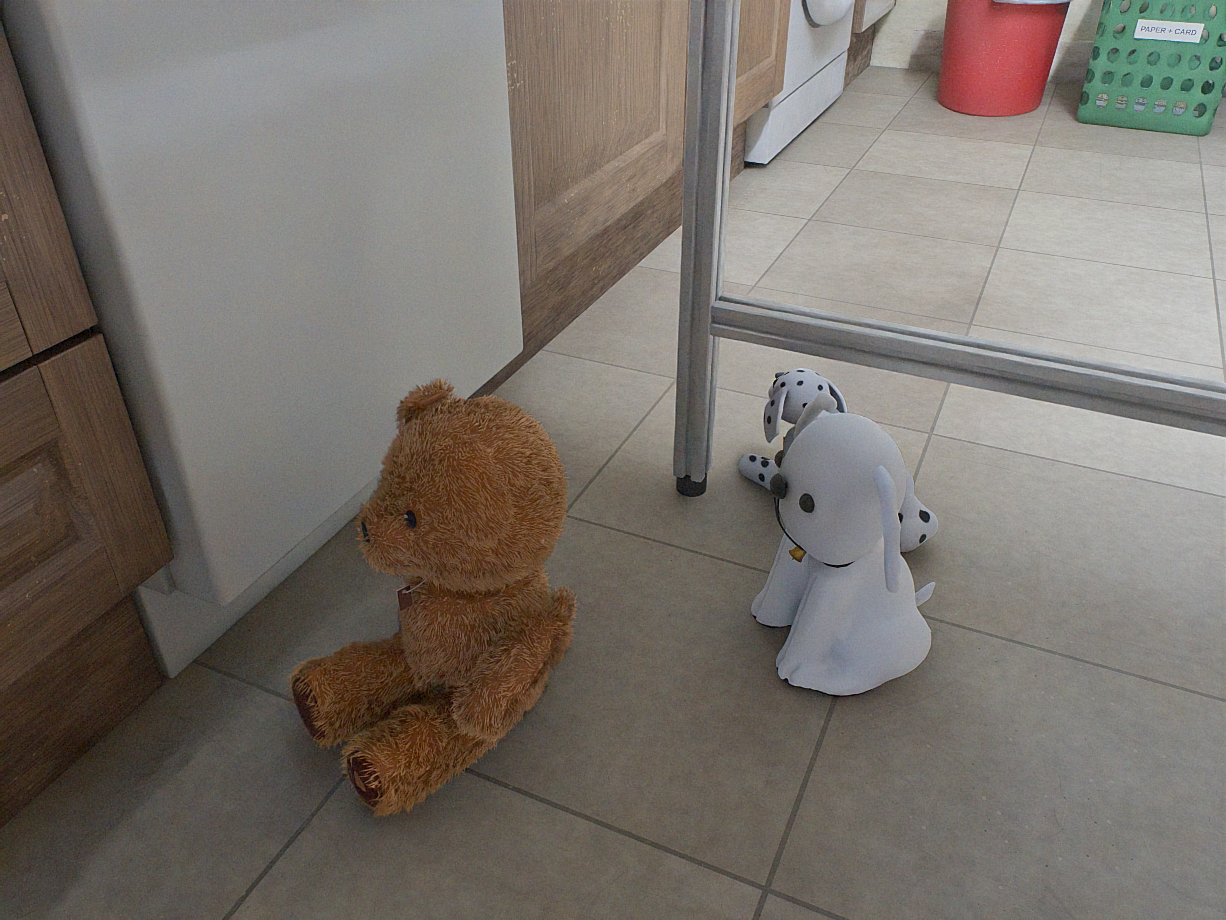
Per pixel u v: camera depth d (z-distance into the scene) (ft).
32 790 2.281
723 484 3.343
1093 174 6.108
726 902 2.071
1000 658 2.657
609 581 2.928
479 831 2.217
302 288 2.305
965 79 7.176
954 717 2.486
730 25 2.483
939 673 2.612
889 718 2.485
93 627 2.334
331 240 2.359
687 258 2.836
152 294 1.917
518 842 2.193
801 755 2.389
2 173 1.665
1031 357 2.618
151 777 2.344
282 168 2.157
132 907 2.068
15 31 1.651
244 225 2.094
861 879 2.113
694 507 3.234
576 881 2.113
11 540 1.845
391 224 2.559
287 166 2.169
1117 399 2.535
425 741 2.207
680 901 2.073
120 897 2.087
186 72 1.870
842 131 6.936
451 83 2.657
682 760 2.379
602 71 3.631
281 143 2.137
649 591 2.890
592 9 3.450
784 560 2.631
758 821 2.235
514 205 3.120
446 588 2.281
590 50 3.507
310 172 2.240
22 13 1.624
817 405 2.524
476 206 2.914
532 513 2.093
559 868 2.139
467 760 2.382
